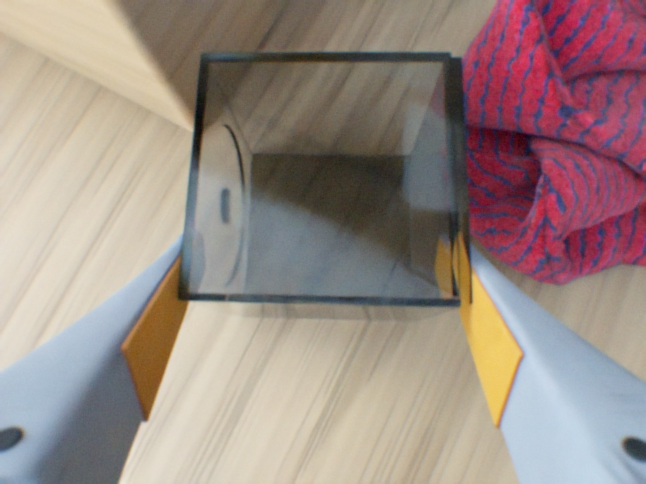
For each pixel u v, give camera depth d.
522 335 0.097
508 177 0.182
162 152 0.216
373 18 0.227
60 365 0.086
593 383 0.083
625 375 0.085
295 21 0.229
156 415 0.191
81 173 0.216
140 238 0.208
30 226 0.211
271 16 0.222
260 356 0.194
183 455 0.187
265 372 0.193
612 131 0.159
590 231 0.190
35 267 0.207
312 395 0.190
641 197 0.178
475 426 0.185
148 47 0.155
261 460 0.186
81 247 0.208
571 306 0.193
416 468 0.182
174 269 0.123
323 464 0.184
